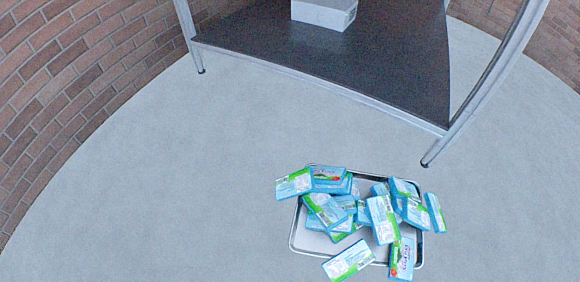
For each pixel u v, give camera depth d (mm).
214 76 1176
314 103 1031
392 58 861
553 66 1350
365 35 977
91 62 816
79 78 791
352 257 593
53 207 710
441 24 1142
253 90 1094
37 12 480
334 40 939
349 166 831
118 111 1051
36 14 480
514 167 784
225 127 956
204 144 905
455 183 764
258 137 920
